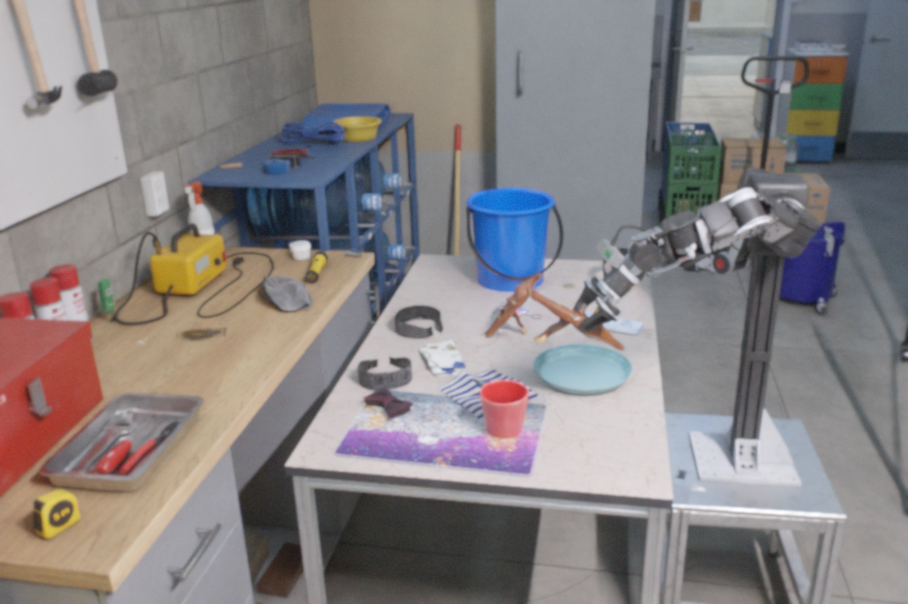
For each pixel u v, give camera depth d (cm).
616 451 172.6
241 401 177.5
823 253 408.4
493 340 223.4
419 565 253.7
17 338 165.4
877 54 681.8
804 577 225.2
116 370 192.4
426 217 393.5
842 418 326.0
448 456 171.8
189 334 209.9
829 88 674.5
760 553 254.8
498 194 266.1
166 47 251.8
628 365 203.2
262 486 249.7
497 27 333.2
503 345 220.5
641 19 336.2
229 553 174.9
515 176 357.6
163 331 212.0
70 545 134.9
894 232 532.8
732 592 239.8
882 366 365.1
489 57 359.4
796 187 185.6
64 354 164.6
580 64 341.3
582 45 338.4
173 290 231.7
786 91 444.9
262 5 317.8
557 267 273.7
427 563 254.4
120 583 131.5
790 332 399.4
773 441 213.4
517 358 213.2
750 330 202.6
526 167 356.4
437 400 193.5
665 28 719.2
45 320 173.4
